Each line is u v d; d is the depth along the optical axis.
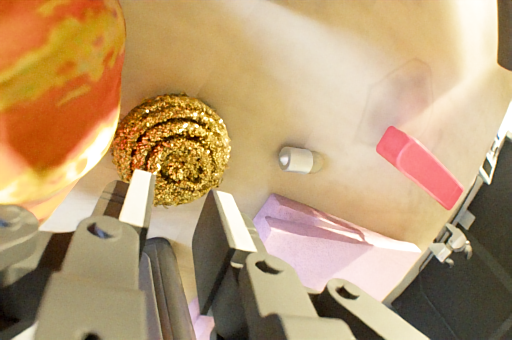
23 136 0.062
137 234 0.059
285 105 0.181
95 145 0.087
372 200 0.246
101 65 0.076
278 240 0.195
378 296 0.291
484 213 0.543
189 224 0.210
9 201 0.063
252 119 0.181
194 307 0.249
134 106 0.161
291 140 0.195
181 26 0.144
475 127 0.242
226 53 0.157
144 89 0.157
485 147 0.266
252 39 0.156
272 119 0.184
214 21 0.147
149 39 0.144
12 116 0.055
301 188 0.218
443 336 0.539
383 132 0.210
